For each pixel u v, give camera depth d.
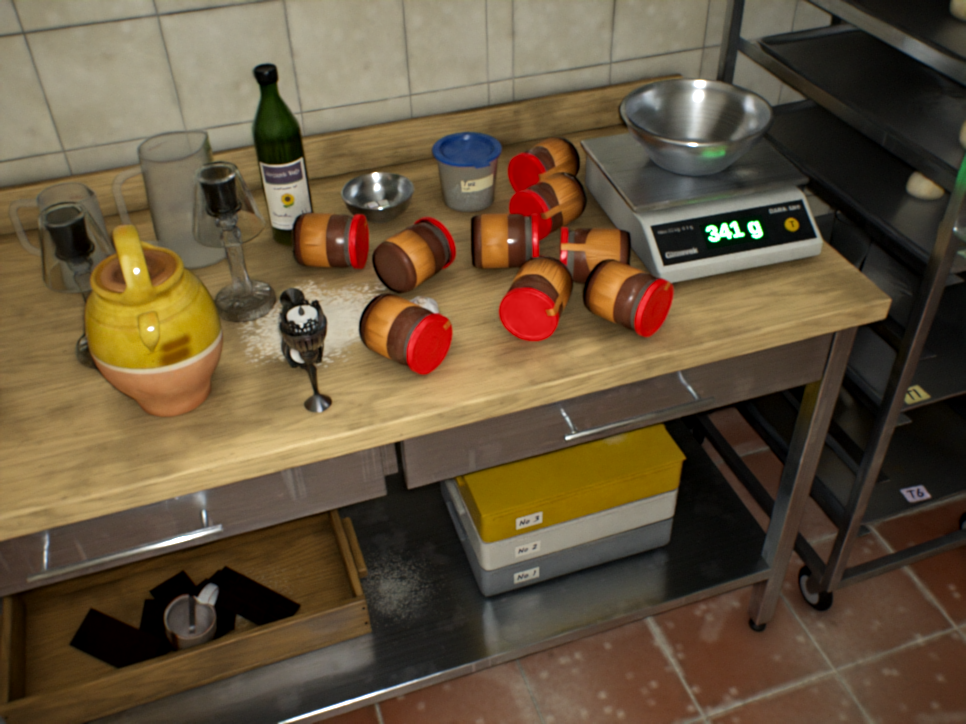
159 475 1.165
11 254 1.557
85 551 1.233
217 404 1.263
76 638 1.731
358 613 1.705
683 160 1.449
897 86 1.651
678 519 1.948
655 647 1.969
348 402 1.261
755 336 1.364
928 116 1.559
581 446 1.768
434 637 1.744
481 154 1.590
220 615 1.754
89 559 1.194
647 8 1.766
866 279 1.453
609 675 1.922
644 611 1.785
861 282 1.447
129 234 1.111
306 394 1.275
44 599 1.807
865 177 1.709
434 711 1.868
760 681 1.904
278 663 1.708
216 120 1.627
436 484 2.037
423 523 1.954
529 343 1.350
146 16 1.490
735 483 2.317
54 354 1.353
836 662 1.934
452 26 1.663
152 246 1.190
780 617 2.019
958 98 1.609
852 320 1.414
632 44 1.802
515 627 1.757
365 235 1.504
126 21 1.484
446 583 1.836
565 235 1.410
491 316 1.400
